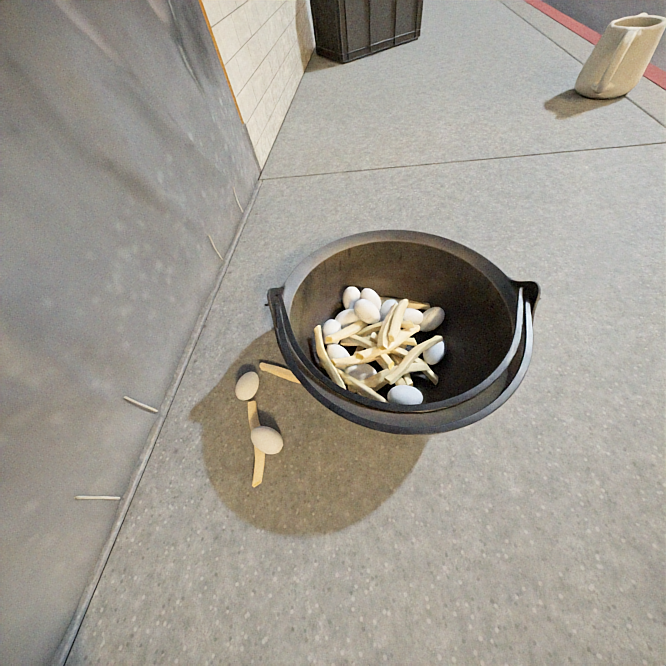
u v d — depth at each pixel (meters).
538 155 0.882
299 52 1.595
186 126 0.602
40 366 0.340
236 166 0.834
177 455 0.502
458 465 0.437
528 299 0.406
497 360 0.422
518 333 0.385
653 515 0.375
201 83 0.666
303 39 1.684
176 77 0.571
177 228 0.585
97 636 0.380
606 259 0.622
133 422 0.492
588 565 0.357
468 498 0.412
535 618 0.337
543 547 0.372
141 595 0.398
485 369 0.449
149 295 0.528
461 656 0.328
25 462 0.334
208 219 0.701
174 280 0.593
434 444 0.458
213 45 0.737
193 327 0.655
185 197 0.612
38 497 0.345
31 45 0.335
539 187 0.793
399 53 1.660
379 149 1.037
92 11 0.403
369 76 1.501
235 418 0.527
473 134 1.009
